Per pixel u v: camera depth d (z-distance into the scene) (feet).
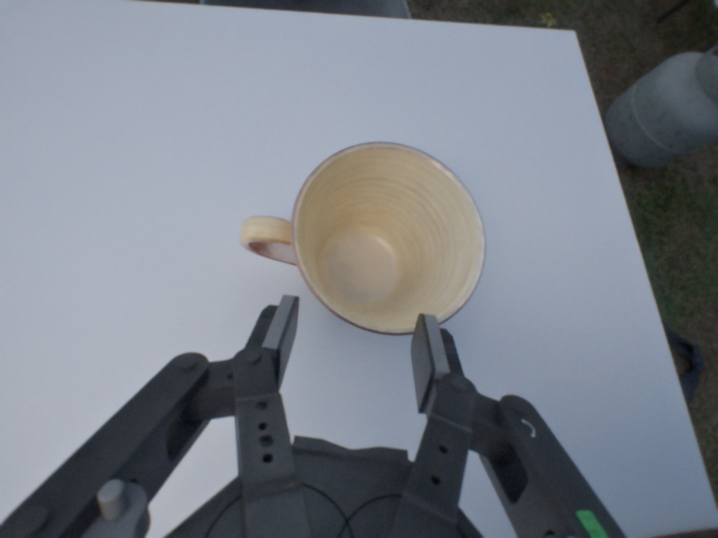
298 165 0.935
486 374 0.904
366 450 0.327
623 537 0.284
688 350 4.236
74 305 0.766
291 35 1.021
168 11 0.965
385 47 1.074
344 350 0.851
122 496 0.267
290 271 0.869
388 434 0.827
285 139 0.945
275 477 0.272
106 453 0.287
